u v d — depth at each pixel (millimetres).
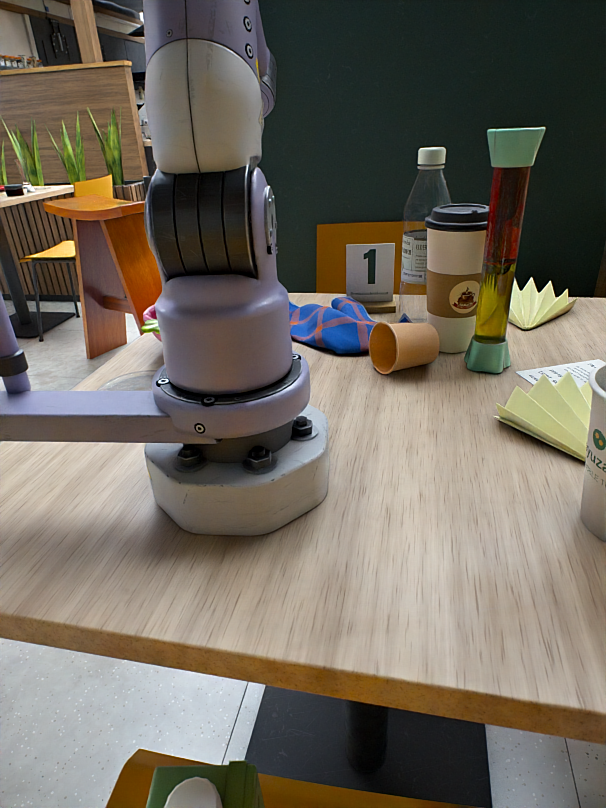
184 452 382
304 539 379
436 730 957
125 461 480
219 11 296
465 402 546
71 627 323
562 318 749
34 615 331
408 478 437
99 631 319
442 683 278
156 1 298
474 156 1074
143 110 8444
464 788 873
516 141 494
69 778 930
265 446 388
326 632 310
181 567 361
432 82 1029
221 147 308
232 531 382
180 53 295
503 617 313
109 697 1060
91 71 4124
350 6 1000
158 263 338
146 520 406
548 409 489
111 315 2638
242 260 327
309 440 409
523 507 398
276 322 355
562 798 867
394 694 287
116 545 383
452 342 653
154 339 754
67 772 939
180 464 385
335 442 491
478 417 518
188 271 337
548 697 269
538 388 502
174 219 315
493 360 597
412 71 1028
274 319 352
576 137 1022
